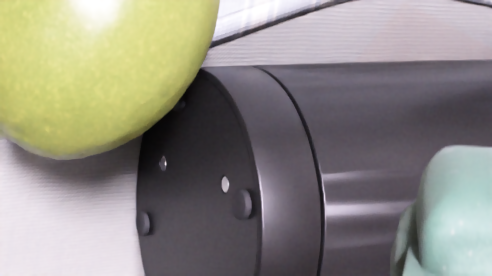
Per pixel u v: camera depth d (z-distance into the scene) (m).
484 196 0.083
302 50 0.317
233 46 0.303
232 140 0.254
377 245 0.256
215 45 0.299
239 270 0.251
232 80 0.262
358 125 0.262
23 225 0.312
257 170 0.243
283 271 0.245
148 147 0.304
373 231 0.255
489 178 0.085
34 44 0.203
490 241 0.082
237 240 0.252
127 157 0.313
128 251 0.343
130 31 0.204
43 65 0.204
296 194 0.245
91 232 0.328
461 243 0.083
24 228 0.313
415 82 0.285
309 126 0.255
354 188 0.253
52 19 0.202
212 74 0.264
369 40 0.328
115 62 0.205
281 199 0.243
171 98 0.222
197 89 0.272
